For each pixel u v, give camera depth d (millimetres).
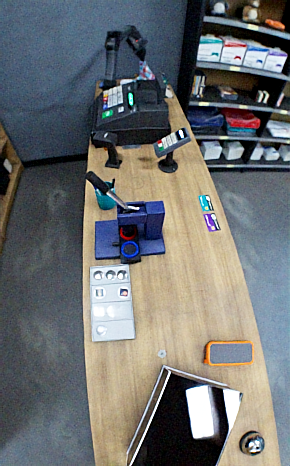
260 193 2175
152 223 704
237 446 460
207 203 928
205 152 2128
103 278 745
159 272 767
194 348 634
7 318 1456
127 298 712
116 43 1070
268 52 1190
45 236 1841
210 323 676
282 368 1309
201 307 705
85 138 2086
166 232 850
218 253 809
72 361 1340
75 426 1099
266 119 1687
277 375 1284
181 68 1495
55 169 2264
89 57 1386
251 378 577
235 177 2276
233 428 494
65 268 1700
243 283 749
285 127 1954
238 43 1145
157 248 790
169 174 1009
